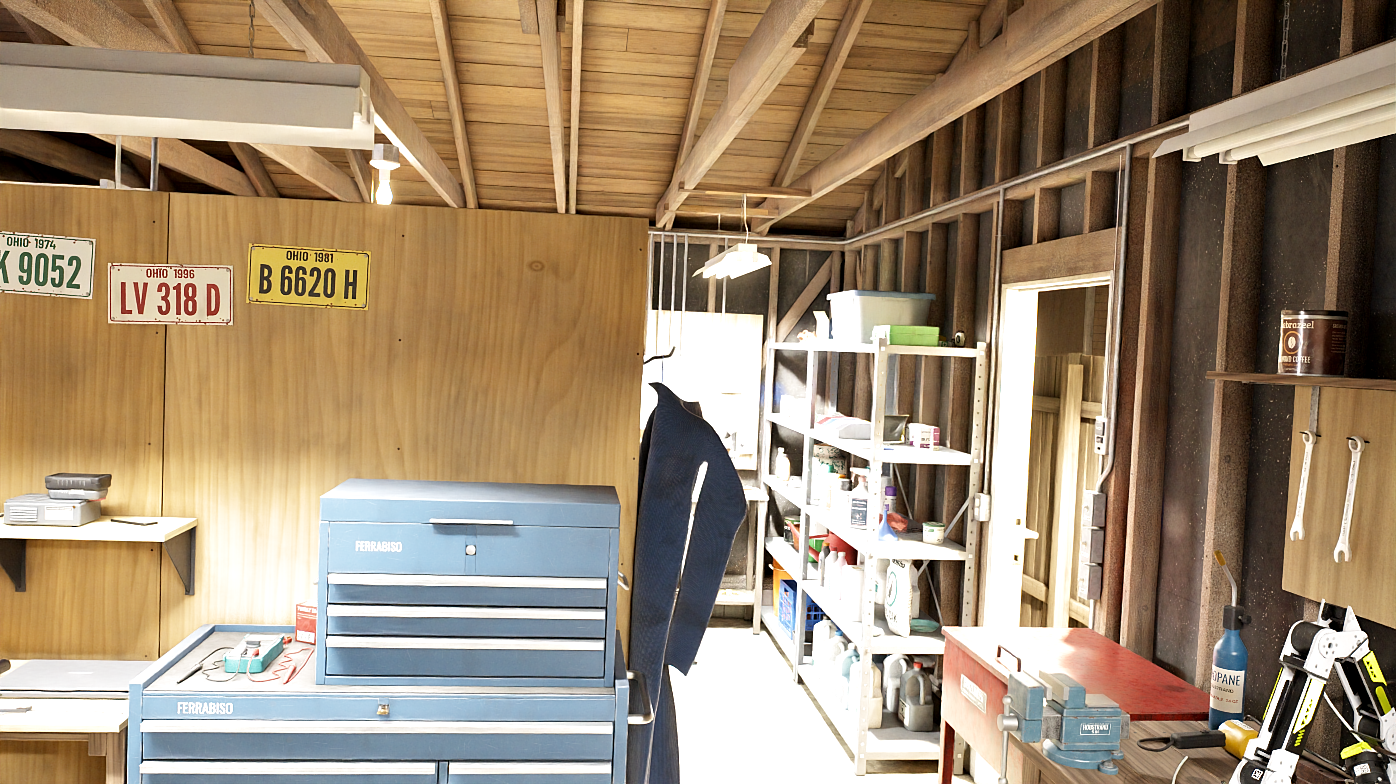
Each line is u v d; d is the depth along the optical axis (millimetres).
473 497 2401
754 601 6547
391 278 2748
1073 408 6030
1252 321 2842
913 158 5622
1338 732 2479
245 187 6082
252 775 2285
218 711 2271
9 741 2691
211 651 2543
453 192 5853
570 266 2798
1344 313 2247
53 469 2674
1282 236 2756
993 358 4358
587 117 5686
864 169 4258
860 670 4425
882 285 6048
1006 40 2809
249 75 1883
